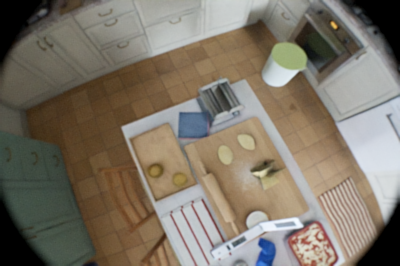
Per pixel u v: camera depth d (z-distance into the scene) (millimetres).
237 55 2041
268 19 1985
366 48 1145
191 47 2064
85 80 1910
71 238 1266
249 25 2160
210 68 1994
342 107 1620
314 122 1848
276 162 971
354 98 1454
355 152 1632
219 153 969
